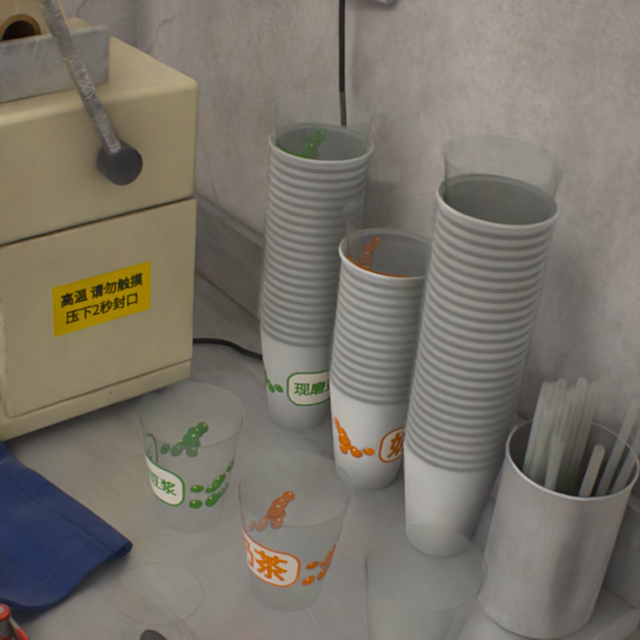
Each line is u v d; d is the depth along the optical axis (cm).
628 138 80.8
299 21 108.2
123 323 103.8
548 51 84.6
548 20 83.6
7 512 92.2
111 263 99.8
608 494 88.2
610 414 89.6
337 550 94.7
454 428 86.3
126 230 99.2
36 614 84.9
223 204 128.3
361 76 103.1
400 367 93.7
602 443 87.5
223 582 90.2
